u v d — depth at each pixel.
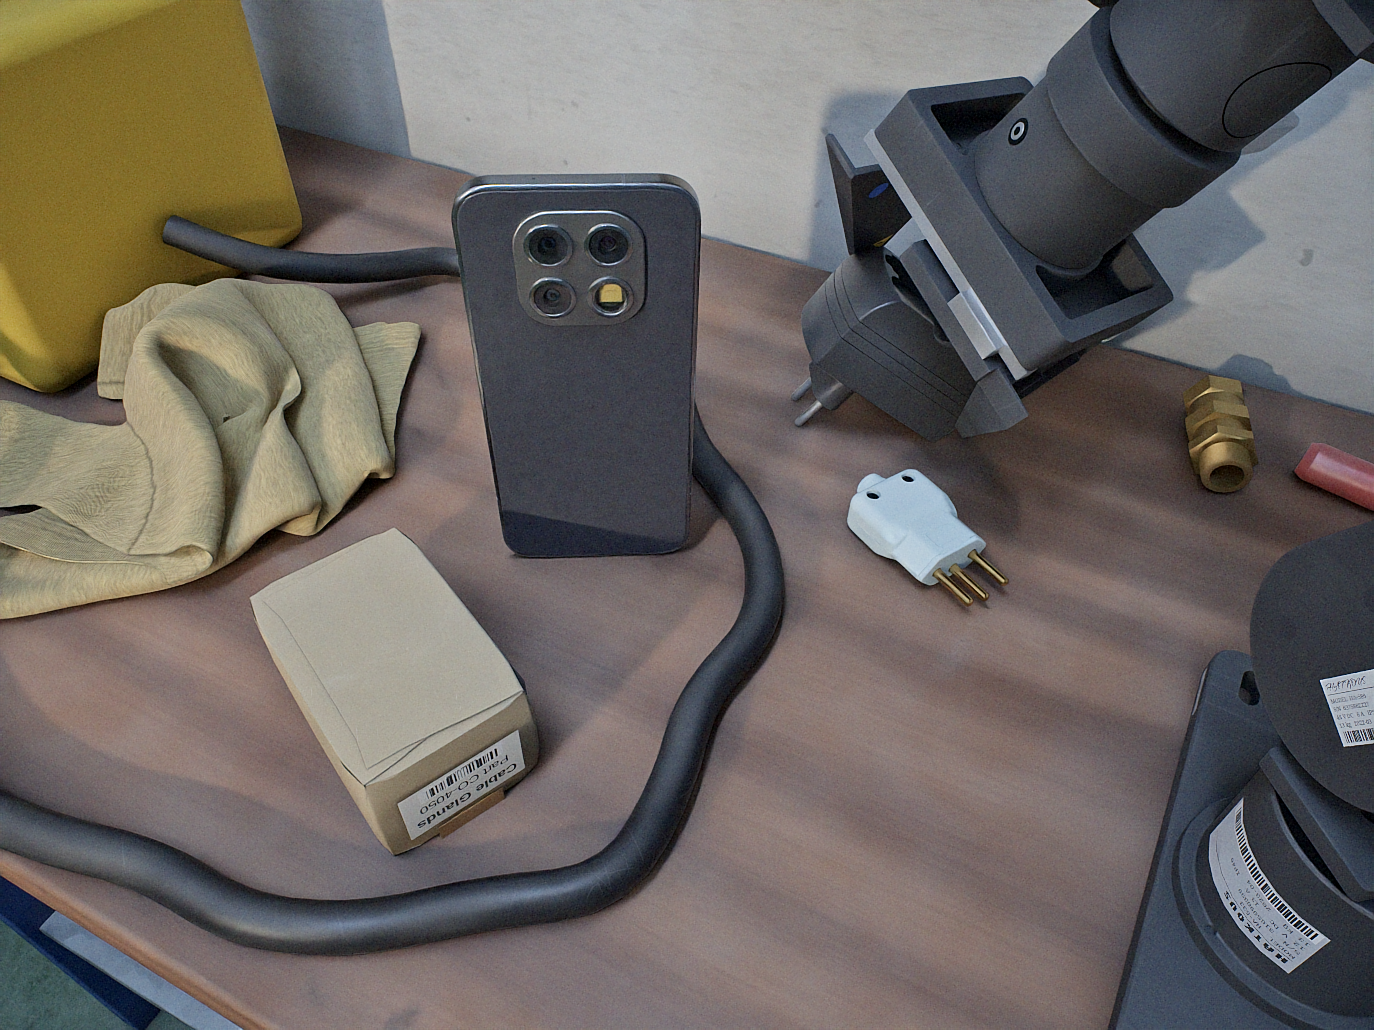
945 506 0.392
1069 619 0.375
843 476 0.430
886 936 0.289
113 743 0.330
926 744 0.335
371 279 0.505
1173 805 0.311
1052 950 0.287
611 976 0.280
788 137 0.517
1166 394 0.476
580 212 0.283
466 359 0.485
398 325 0.489
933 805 0.319
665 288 0.305
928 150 0.318
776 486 0.425
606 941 0.287
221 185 0.495
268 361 0.421
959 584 0.387
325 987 0.276
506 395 0.331
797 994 0.277
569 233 0.287
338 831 0.309
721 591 0.382
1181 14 0.252
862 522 0.392
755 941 0.287
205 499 0.372
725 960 0.283
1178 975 0.273
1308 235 0.436
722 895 0.297
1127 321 0.328
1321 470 0.420
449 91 0.597
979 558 0.381
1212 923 0.277
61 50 0.401
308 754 0.328
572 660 0.357
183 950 0.283
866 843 0.310
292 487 0.384
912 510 0.388
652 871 0.302
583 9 0.522
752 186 0.545
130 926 0.287
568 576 0.386
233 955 0.282
